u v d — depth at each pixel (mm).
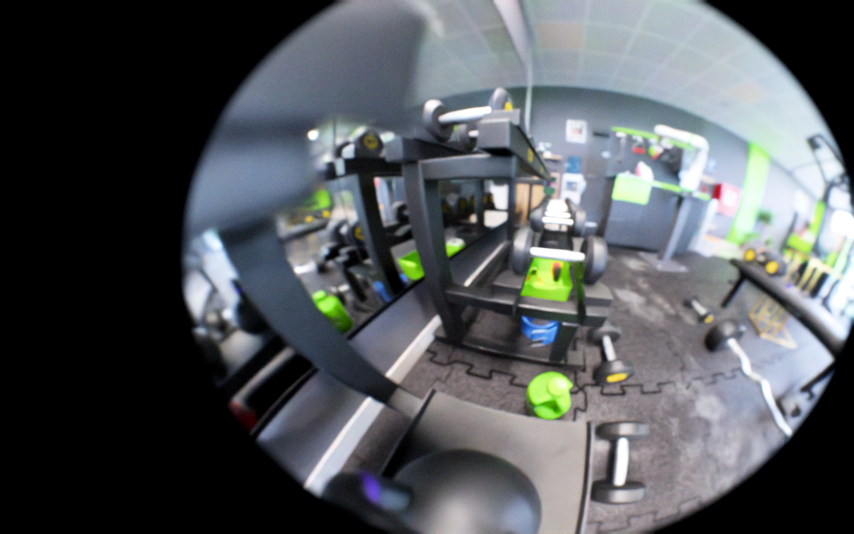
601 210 1963
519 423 193
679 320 739
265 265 60
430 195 332
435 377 463
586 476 92
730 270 1385
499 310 370
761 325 517
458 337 555
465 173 280
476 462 82
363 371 163
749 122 977
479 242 1023
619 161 1639
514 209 1124
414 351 505
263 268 58
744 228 2391
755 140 1289
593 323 337
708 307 810
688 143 959
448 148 359
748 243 2311
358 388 144
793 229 1649
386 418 276
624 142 1583
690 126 1909
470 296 434
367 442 177
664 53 703
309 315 104
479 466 77
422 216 335
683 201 1177
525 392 449
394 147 230
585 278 380
